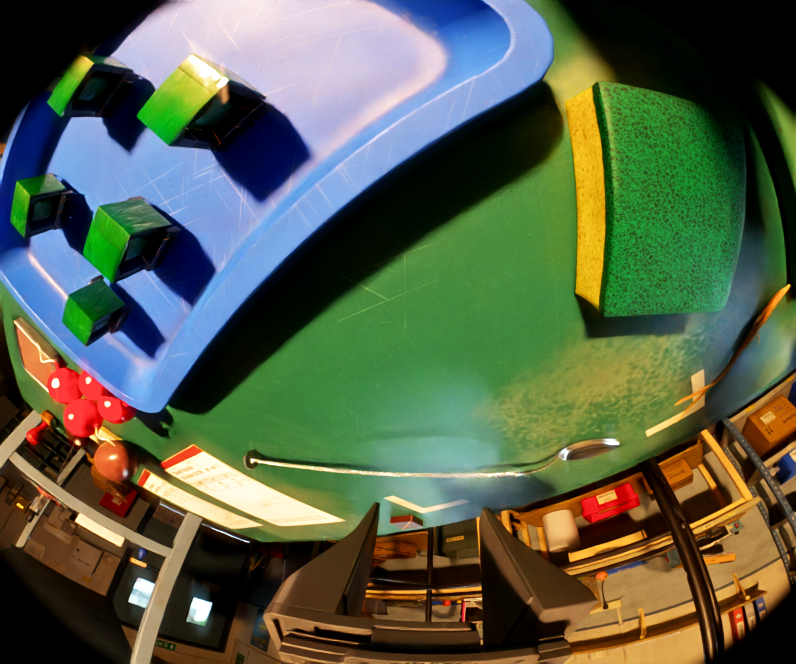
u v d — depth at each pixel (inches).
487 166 3.77
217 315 4.32
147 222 3.48
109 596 18.18
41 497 14.57
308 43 2.32
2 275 3.52
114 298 4.77
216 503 13.77
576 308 5.21
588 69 2.37
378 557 84.54
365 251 4.78
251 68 2.53
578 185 3.64
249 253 3.67
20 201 2.23
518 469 8.87
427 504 10.84
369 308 5.46
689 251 3.07
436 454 8.34
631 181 2.68
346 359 6.24
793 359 5.47
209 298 4.26
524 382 6.43
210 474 10.72
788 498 26.83
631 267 3.40
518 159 3.64
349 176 3.03
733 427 42.59
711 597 12.35
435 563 83.43
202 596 95.38
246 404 7.40
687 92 2.08
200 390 7.21
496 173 3.83
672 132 2.07
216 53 2.18
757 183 2.78
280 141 3.48
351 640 2.05
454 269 4.91
